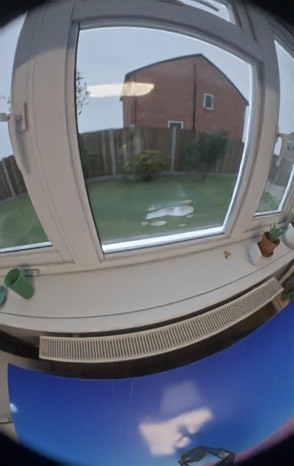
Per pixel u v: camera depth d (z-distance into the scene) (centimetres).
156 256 49.2
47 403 13.1
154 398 22.5
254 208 49.5
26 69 8.0
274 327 35.5
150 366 76.9
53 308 33.3
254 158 34.2
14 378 15.4
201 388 24.0
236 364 28.4
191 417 14.9
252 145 31.6
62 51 8.0
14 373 17.3
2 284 35.2
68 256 42.4
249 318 100.4
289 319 35.5
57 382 22.1
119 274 45.5
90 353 35.0
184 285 42.1
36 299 34.4
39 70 9.3
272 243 44.1
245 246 55.1
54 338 36.6
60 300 35.9
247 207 45.4
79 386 23.3
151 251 49.4
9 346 54.6
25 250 38.3
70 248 38.5
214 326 43.2
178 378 28.2
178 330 45.8
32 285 38.3
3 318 25.0
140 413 17.6
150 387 26.0
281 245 54.2
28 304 32.2
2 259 35.4
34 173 24.6
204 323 44.8
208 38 9.4
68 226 33.9
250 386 19.2
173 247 50.9
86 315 33.3
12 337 55.8
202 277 44.2
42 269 41.1
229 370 27.3
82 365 71.7
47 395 16.1
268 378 18.7
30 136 19.2
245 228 53.4
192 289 40.8
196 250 52.9
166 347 39.2
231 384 22.5
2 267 37.5
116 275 45.2
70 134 22.2
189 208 43.2
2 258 35.4
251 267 45.7
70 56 10.2
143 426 13.1
